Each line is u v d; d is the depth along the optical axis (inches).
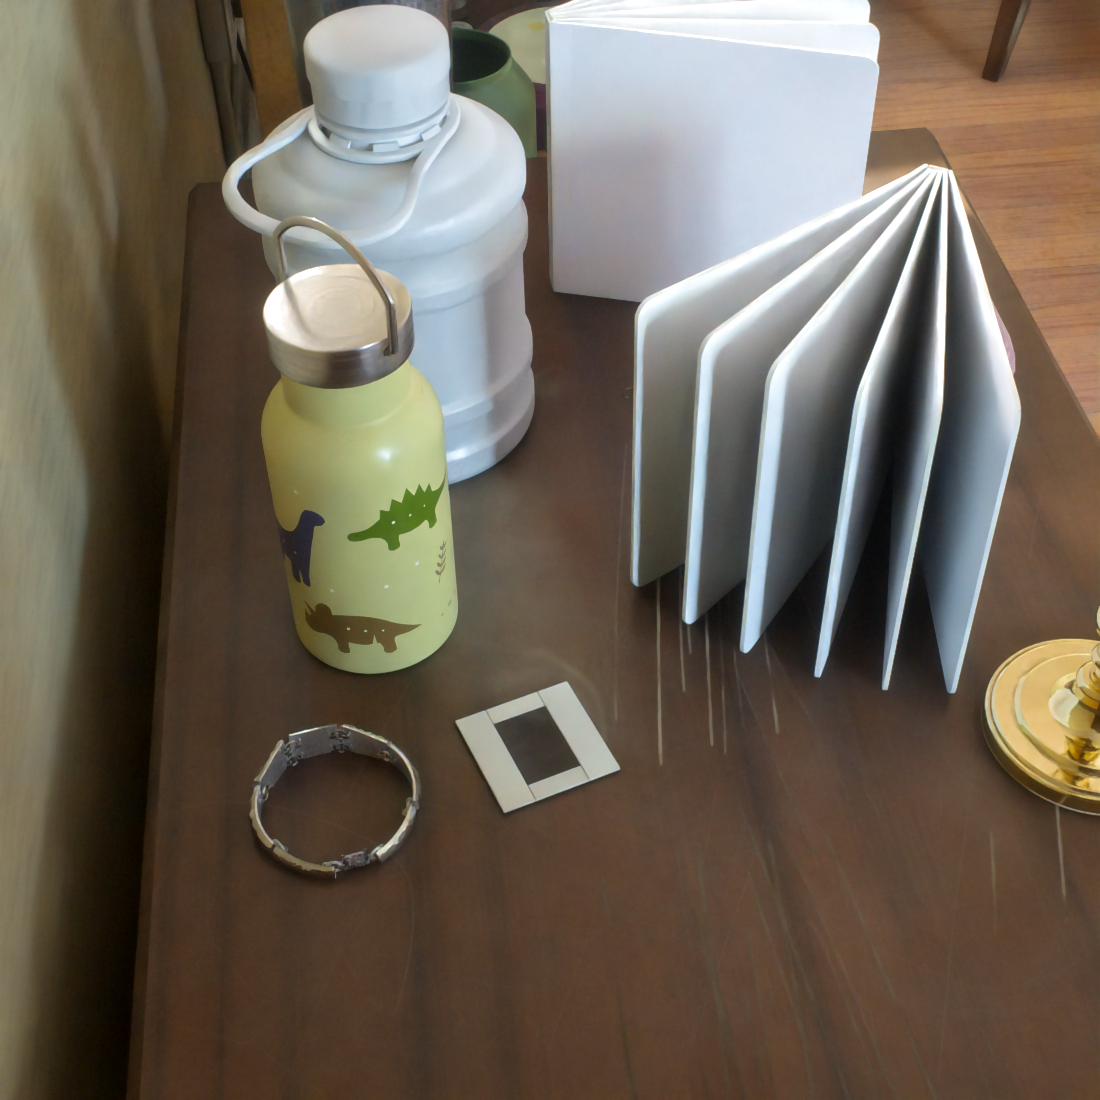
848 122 30.19
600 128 31.62
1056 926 23.52
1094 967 23.04
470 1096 21.83
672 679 26.94
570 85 31.14
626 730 26.20
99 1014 28.08
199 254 35.80
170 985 23.09
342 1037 22.48
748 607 26.30
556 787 25.31
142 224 40.96
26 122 28.91
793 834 24.72
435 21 26.60
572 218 33.18
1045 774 24.93
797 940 23.43
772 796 25.23
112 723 31.49
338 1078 22.05
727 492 26.34
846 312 24.89
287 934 23.64
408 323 23.40
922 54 79.85
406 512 24.83
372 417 23.88
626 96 31.02
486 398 29.25
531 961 23.26
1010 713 25.77
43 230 29.47
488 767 25.60
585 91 31.16
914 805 25.06
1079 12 82.60
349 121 26.21
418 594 26.13
